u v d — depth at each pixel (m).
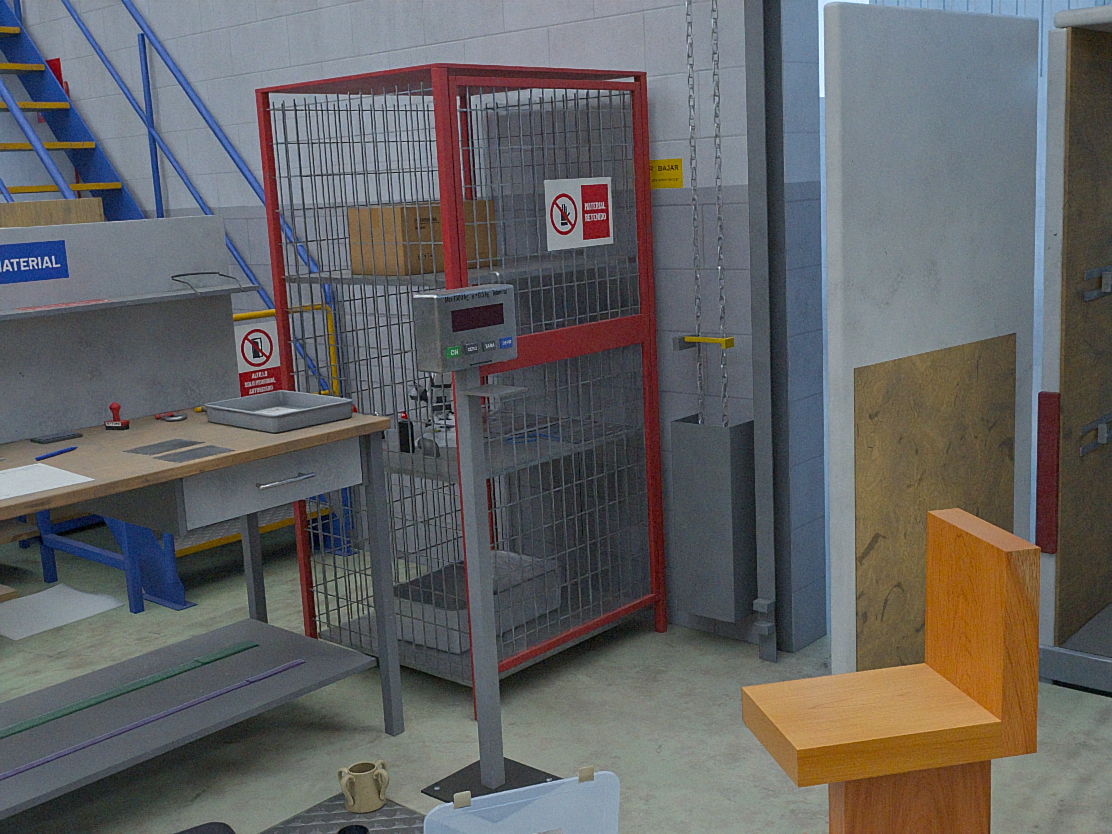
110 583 5.088
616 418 4.306
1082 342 3.871
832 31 3.008
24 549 5.657
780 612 3.985
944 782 2.475
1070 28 3.596
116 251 3.490
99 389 3.487
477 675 3.142
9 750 3.053
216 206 5.644
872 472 3.263
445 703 3.741
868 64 3.080
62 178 4.763
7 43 6.500
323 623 4.487
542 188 4.351
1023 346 3.688
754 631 3.906
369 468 3.401
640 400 4.043
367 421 3.345
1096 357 3.975
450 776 3.262
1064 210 3.693
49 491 2.723
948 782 2.477
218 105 5.506
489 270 3.697
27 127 4.851
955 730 2.335
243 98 5.379
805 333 3.873
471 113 4.426
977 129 3.415
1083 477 3.978
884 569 3.344
